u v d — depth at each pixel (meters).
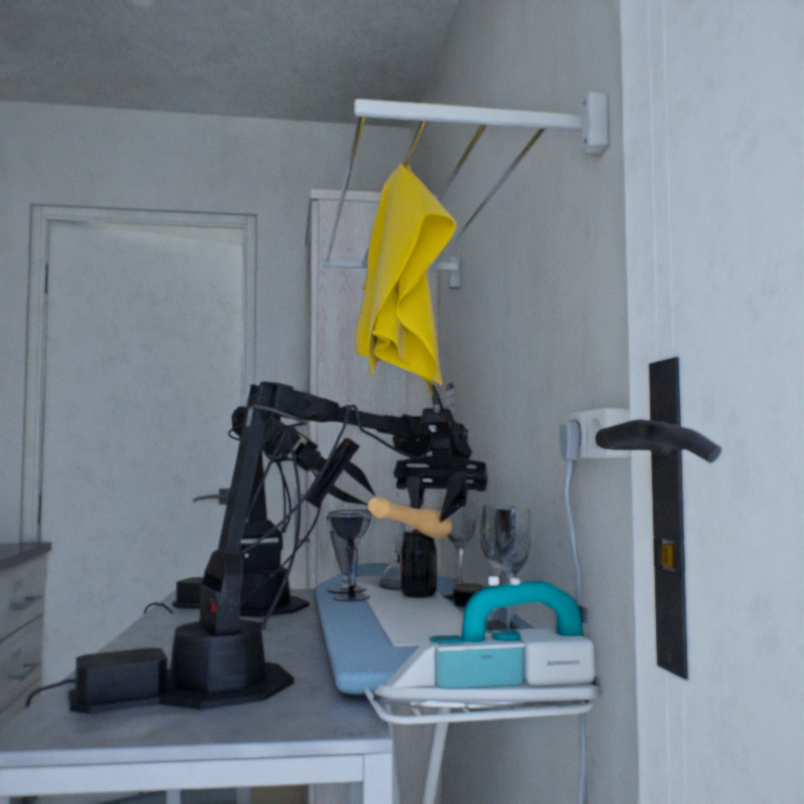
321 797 2.093
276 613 1.597
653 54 0.591
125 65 2.345
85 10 2.057
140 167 2.628
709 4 0.519
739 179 0.485
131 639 1.385
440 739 1.360
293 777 0.877
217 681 1.042
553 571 1.298
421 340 1.217
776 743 0.445
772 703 0.449
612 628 1.067
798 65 0.433
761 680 0.459
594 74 1.143
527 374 1.443
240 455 1.142
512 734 1.518
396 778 1.522
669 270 0.565
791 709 0.433
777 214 0.449
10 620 2.159
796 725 0.429
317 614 1.602
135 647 1.326
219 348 2.865
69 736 0.900
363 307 1.354
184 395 2.790
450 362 2.099
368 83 2.462
